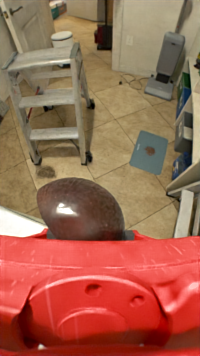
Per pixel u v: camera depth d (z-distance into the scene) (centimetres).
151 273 7.6
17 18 76.3
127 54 145.3
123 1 89.1
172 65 122.3
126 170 126.5
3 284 5.7
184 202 92.3
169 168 125.5
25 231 31.5
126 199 119.1
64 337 5.1
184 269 7.6
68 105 152.4
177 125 130.7
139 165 127.0
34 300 5.1
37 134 106.9
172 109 146.5
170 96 145.8
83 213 14.2
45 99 86.4
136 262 8.4
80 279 5.1
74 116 146.9
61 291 5.1
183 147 119.9
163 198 117.8
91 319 5.0
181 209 91.1
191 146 114.4
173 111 145.5
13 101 82.7
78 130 99.4
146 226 111.9
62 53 68.8
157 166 126.1
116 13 101.9
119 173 125.9
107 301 5.2
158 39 116.6
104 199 16.3
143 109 146.9
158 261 8.3
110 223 15.2
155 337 5.4
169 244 10.5
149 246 10.3
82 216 14.1
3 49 125.2
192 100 96.2
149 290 5.4
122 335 5.2
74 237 13.6
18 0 69.9
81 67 81.5
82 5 221.0
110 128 140.2
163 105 148.4
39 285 5.5
